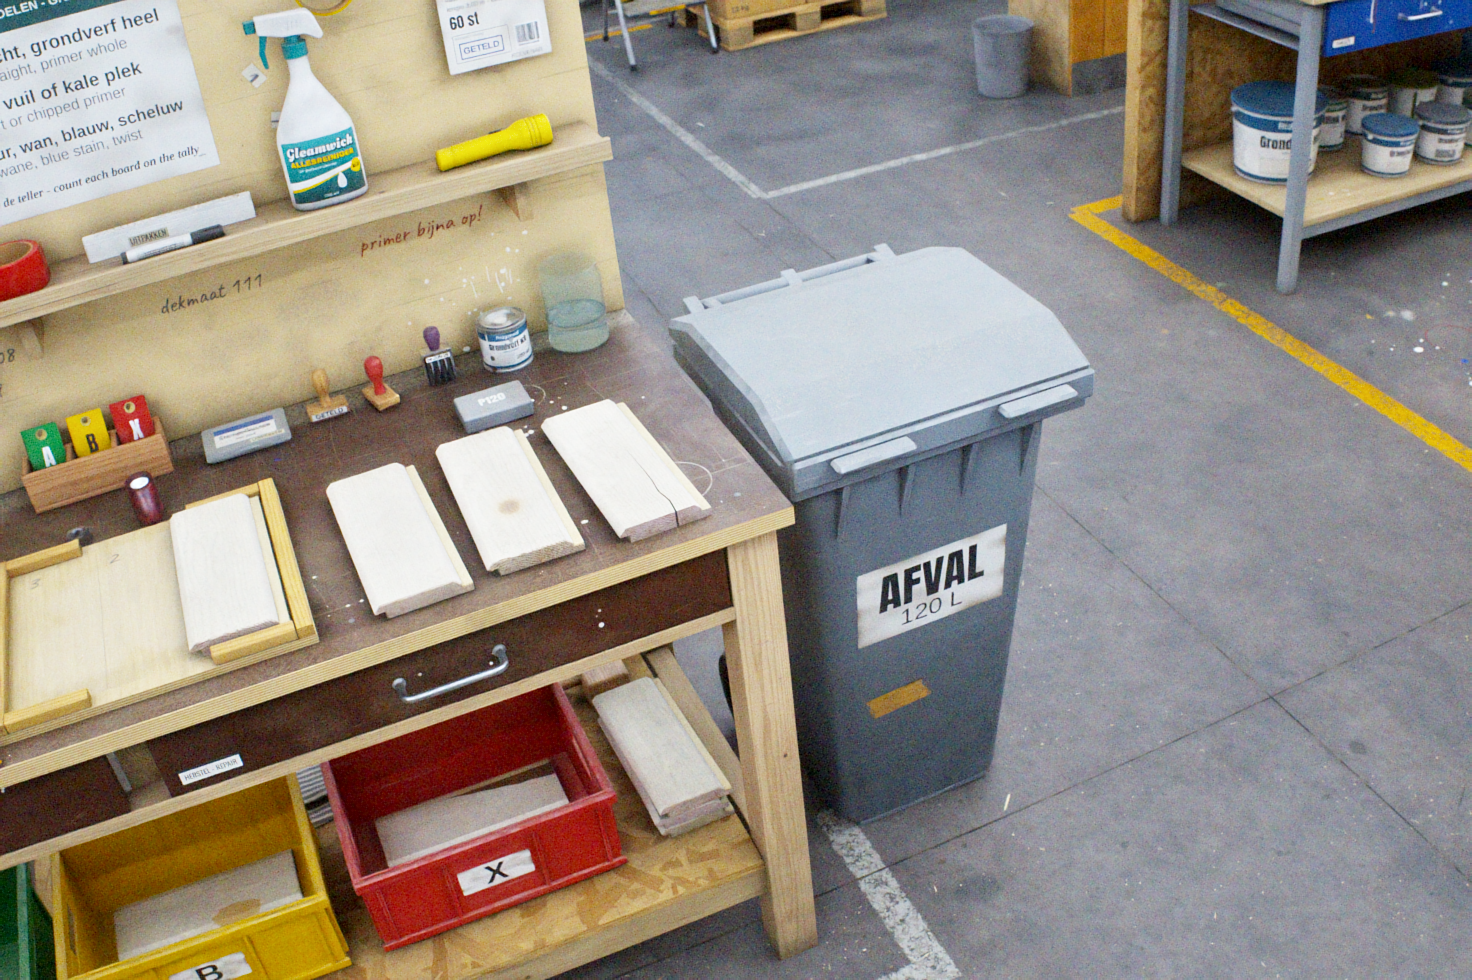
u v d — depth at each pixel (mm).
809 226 4606
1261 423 3452
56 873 2012
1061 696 2740
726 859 2173
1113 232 4392
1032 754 2622
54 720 1543
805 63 5985
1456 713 2587
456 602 1682
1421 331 3755
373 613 1678
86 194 1829
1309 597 2905
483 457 1897
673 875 2155
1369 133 4025
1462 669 2682
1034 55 5532
